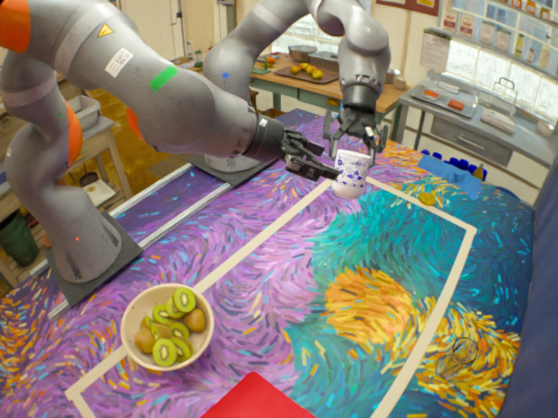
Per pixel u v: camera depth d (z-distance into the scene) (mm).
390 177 1147
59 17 275
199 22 3212
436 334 665
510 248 863
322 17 682
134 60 332
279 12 805
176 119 370
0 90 363
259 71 2153
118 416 500
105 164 2677
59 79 1386
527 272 781
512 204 1039
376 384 585
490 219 972
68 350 601
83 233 699
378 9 2016
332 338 677
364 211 1002
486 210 1009
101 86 342
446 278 792
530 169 1883
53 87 455
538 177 1858
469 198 1061
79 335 639
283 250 880
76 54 314
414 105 1571
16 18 232
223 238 913
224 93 446
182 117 372
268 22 821
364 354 643
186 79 363
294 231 936
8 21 227
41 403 470
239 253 871
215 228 944
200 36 3340
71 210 655
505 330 644
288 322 711
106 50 322
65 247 677
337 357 641
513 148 1292
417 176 1158
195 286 783
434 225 952
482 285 763
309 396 573
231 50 876
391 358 630
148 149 2845
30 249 1423
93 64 325
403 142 2589
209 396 567
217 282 795
